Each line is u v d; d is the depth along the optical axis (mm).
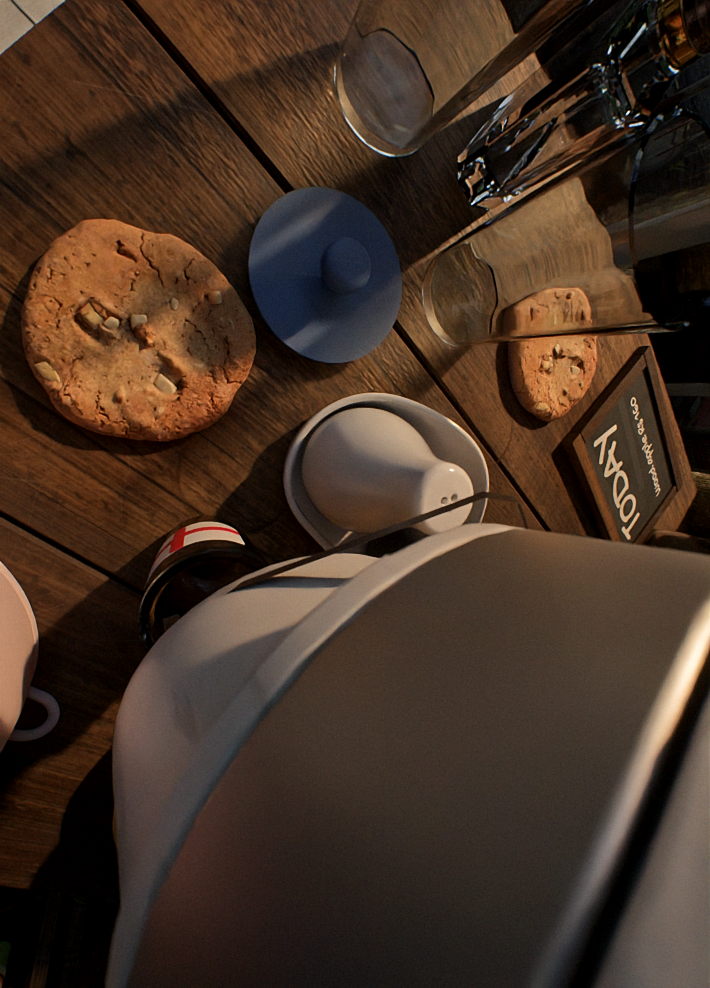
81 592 163
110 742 183
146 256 137
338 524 171
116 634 173
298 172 160
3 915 1033
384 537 193
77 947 1005
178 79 133
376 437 148
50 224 128
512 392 245
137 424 149
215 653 51
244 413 176
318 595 58
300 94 152
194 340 153
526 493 274
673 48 116
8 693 125
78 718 174
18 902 1044
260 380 176
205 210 149
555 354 243
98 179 131
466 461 200
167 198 142
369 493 142
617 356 286
